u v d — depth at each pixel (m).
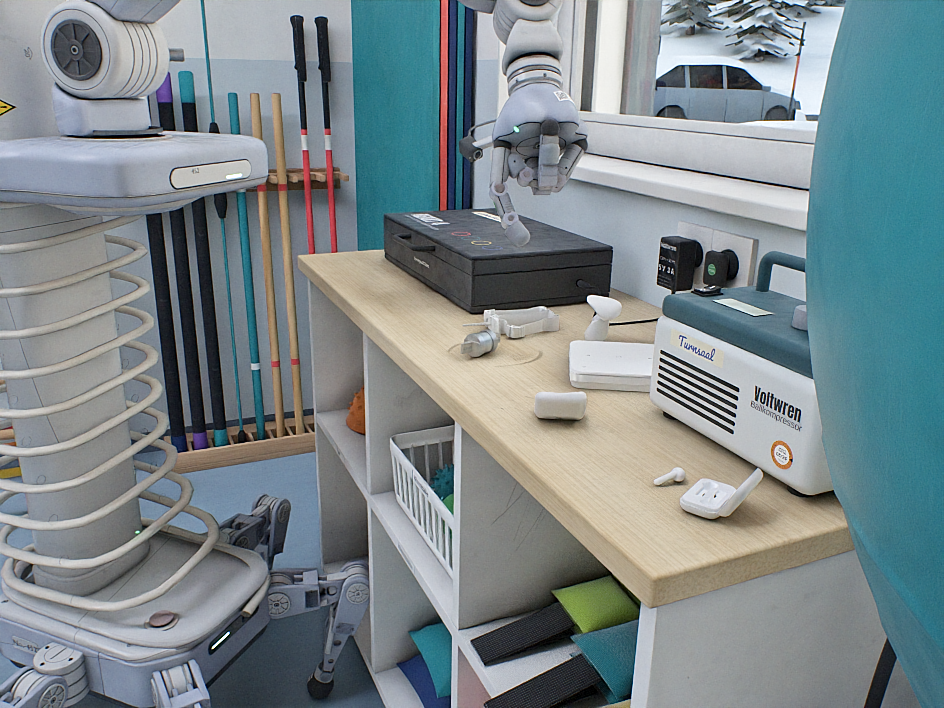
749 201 1.002
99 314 1.142
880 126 0.164
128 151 0.946
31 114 1.058
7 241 1.078
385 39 1.913
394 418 1.262
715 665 0.621
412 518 1.193
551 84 0.843
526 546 0.979
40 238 1.094
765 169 1.165
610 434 0.770
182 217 2.123
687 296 0.779
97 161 0.932
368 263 1.457
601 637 0.897
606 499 0.650
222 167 1.073
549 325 1.079
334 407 1.609
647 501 0.648
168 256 2.229
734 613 0.611
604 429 0.781
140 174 0.951
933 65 0.146
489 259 1.134
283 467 2.289
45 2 1.053
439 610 1.028
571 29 1.594
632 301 1.240
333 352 1.573
